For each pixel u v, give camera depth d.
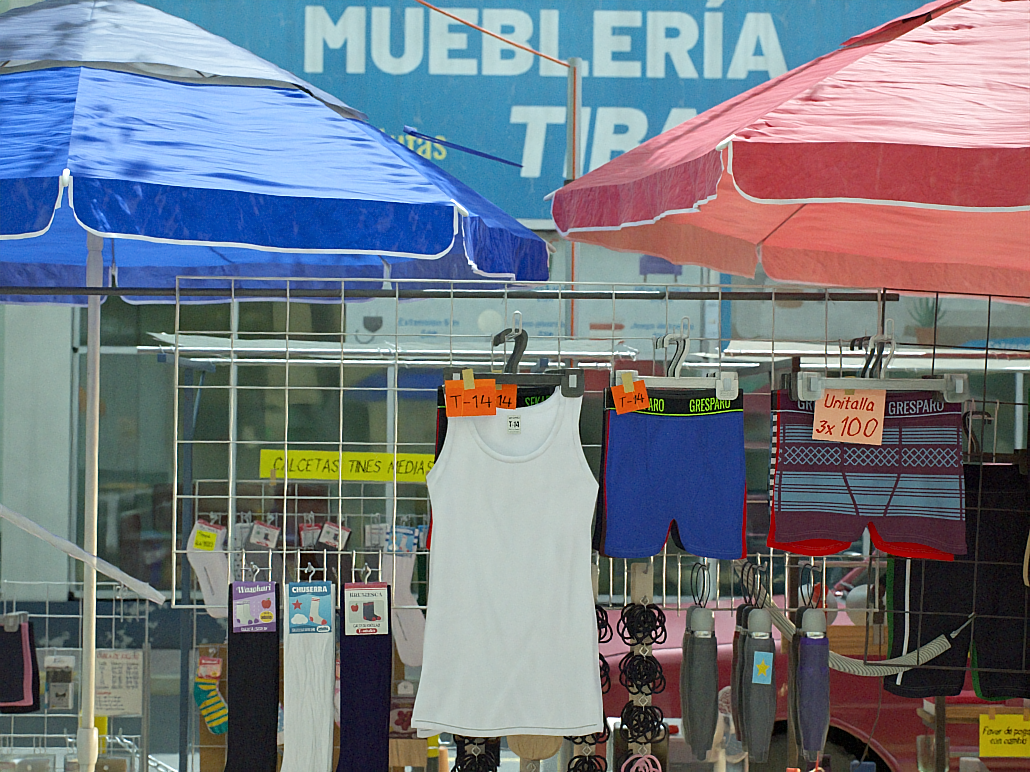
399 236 3.720
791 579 5.564
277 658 3.596
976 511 3.787
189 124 3.722
